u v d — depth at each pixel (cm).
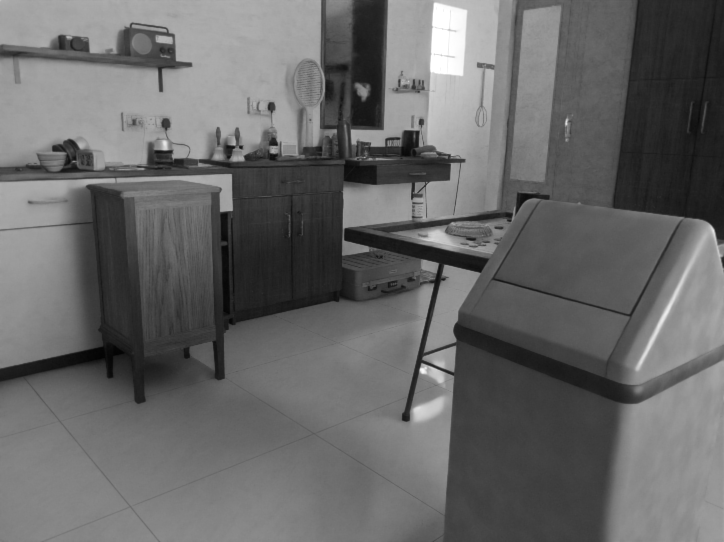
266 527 148.3
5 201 210.6
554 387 94.3
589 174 420.6
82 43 240.9
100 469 170.9
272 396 220.2
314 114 341.4
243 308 296.7
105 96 263.8
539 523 100.1
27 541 140.8
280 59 319.7
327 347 270.6
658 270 89.7
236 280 290.9
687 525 109.5
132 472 169.9
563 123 429.8
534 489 100.0
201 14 285.9
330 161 315.4
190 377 234.6
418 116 393.8
